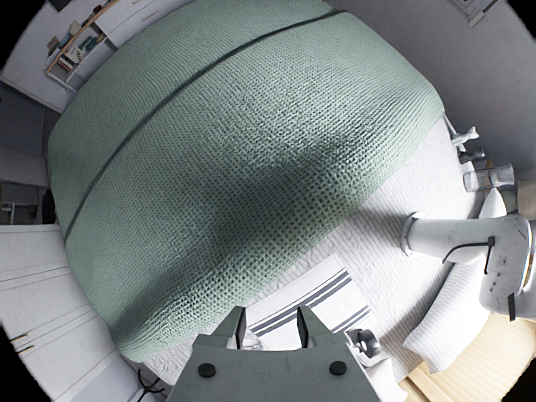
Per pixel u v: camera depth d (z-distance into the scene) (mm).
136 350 250
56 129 341
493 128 568
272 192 324
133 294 314
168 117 353
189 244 333
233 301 292
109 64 375
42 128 953
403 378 331
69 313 482
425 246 296
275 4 416
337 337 63
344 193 300
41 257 465
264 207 312
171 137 351
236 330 79
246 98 366
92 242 315
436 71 769
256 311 344
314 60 384
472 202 392
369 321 349
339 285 355
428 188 384
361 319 349
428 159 391
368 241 366
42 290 341
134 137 346
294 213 289
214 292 279
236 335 75
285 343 338
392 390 220
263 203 319
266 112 365
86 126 353
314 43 388
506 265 90
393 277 361
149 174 344
